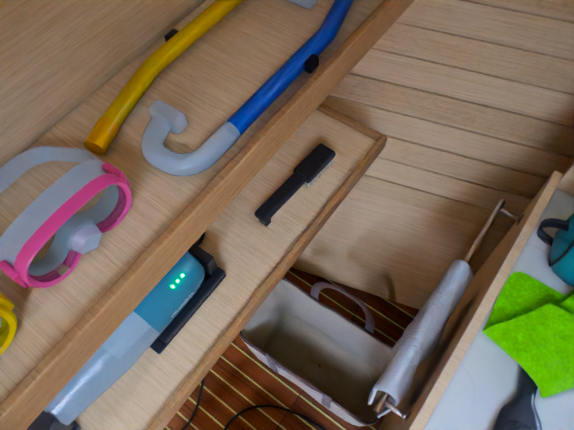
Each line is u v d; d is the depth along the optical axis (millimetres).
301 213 879
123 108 548
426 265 1396
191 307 777
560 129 957
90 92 589
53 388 413
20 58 491
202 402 1423
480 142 1049
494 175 1097
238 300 801
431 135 1085
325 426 1371
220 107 567
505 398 665
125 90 556
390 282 1497
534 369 644
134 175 524
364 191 1292
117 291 424
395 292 1518
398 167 1188
